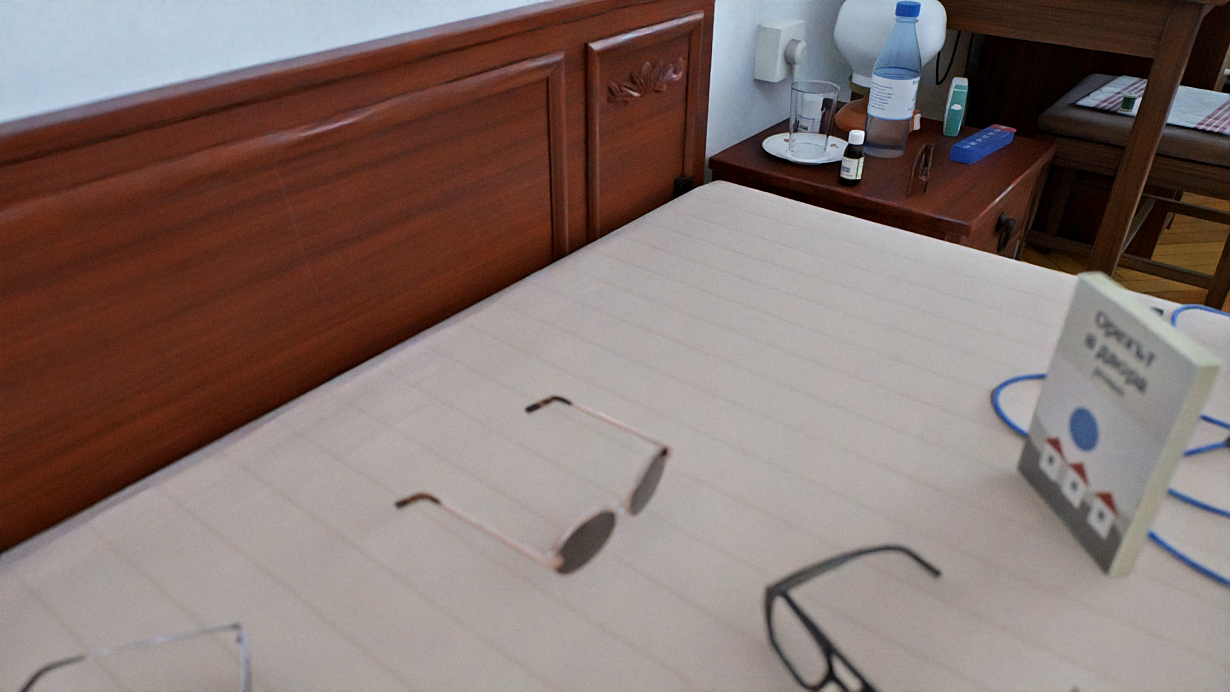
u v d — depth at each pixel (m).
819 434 0.720
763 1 1.336
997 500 0.653
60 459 0.653
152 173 0.630
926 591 0.577
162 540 0.610
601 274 0.957
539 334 0.849
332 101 0.736
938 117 2.201
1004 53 2.135
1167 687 0.514
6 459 0.622
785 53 1.363
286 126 0.710
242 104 0.674
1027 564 0.598
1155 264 1.707
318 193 0.755
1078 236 2.206
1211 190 1.597
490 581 0.582
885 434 0.721
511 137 0.923
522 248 0.998
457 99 0.842
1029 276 0.963
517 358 0.813
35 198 0.580
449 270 0.916
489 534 0.619
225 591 0.572
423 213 0.860
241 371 0.754
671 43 1.096
